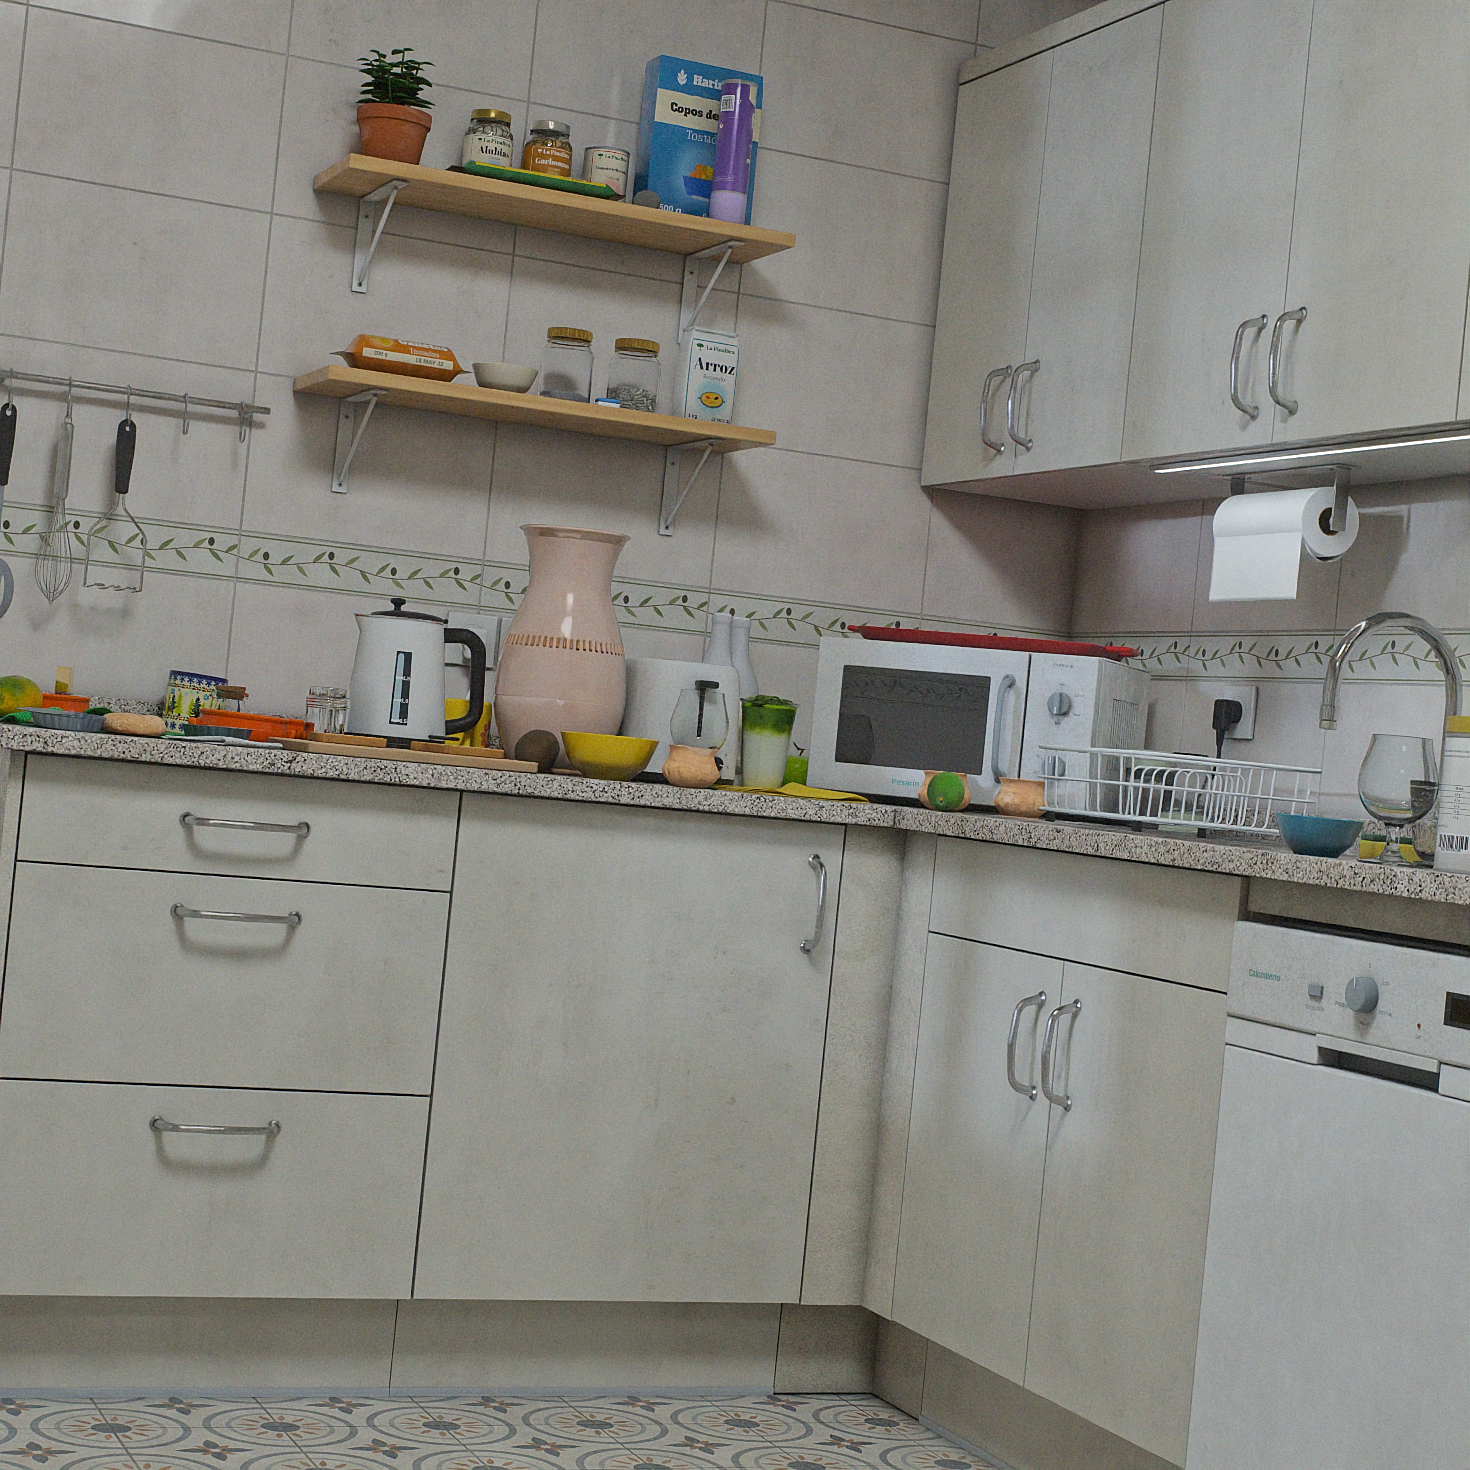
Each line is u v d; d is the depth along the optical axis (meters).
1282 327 3.754
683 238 4.412
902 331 4.721
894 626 4.731
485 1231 3.862
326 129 4.314
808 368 4.653
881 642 4.329
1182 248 4.010
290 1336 3.822
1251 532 4.016
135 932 3.656
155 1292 3.680
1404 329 3.496
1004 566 4.813
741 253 4.493
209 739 3.667
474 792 3.842
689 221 4.322
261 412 4.246
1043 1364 3.596
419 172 4.147
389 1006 3.797
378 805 3.783
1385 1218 2.954
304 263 4.306
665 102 4.413
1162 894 3.436
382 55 4.221
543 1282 3.898
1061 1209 3.590
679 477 4.566
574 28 4.471
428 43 4.375
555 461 4.479
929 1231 3.920
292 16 4.288
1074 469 4.271
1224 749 4.380
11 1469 3.334
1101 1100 3.524
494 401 4.204
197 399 4.205
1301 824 3.190
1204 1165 3.294
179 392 4.234
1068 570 4.864
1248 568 4.017
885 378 4.711
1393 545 4.020
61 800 3.613
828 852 4.056
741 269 4.601
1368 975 3.015
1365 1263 2.979
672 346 4.555
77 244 4.167
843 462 4.684
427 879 3.814
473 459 4.424
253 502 4.285
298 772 3.697
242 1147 3.721
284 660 4.311
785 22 4.618
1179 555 4.557
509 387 4.258
